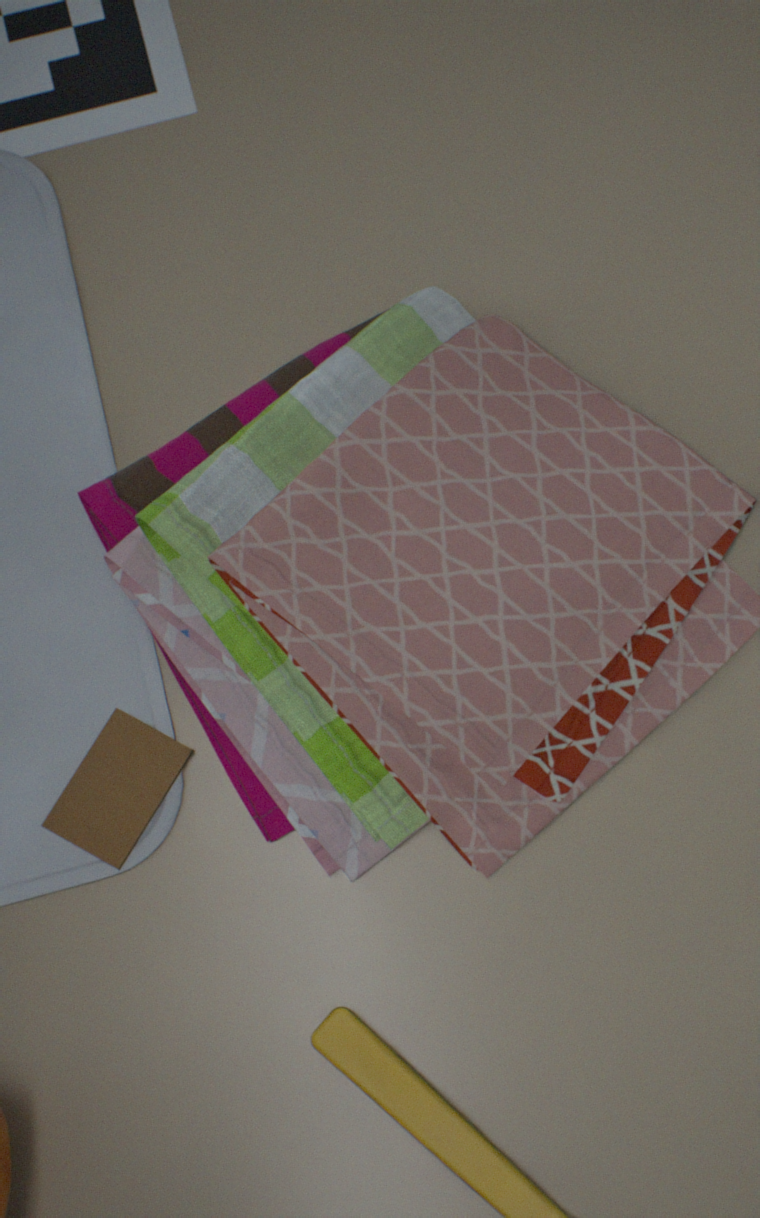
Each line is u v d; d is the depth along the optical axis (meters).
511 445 0.518
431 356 0.522
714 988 0.491
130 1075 0.485
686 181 0.560
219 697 0.508
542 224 0.556
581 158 0.563
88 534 0.526
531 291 0.550
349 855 0.499
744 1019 0.488
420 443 0.516
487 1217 0.474
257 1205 0.476
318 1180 0.477
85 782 0.504
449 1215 0.475
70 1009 0.490
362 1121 0.481
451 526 0.511
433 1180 0.477
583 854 0.501
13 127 0.567
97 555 0.525
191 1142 0.480
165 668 0.517
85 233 0.556
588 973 0.492
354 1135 0.480
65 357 0.542
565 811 0.505
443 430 0.518
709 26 0.576
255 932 0.496
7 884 0.498
